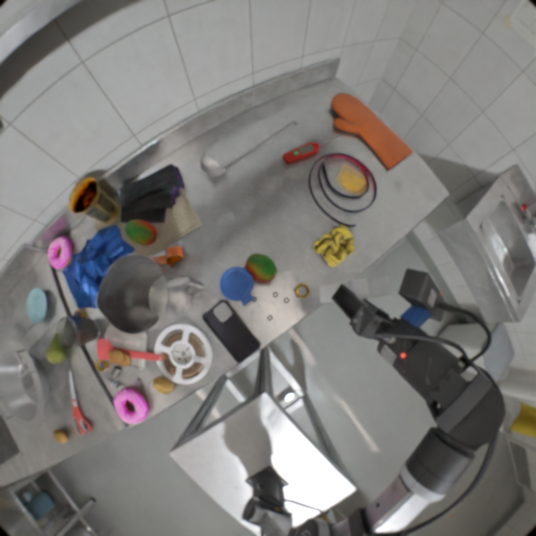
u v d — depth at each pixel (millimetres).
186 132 593
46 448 446
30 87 219
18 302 536
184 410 1289
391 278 1458
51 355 459
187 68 426
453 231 692
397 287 1447
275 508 345
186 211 590
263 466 471
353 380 1338
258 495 380
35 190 401
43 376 474
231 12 338
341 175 618
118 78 343
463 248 684
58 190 461
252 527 426
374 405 1305
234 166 618
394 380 1335
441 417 139
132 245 572
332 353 1370
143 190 561
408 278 205
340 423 1284
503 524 831
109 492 1115
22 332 518
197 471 463
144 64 352
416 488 129
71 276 555
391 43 655
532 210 575
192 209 591
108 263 539
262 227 587
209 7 304
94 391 500
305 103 669
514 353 886
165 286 553
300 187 608
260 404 503
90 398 495
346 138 644
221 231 584
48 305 537
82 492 1085
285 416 498
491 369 874
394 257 1484
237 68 505
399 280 1456
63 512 900
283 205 598
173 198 584
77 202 488
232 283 493
